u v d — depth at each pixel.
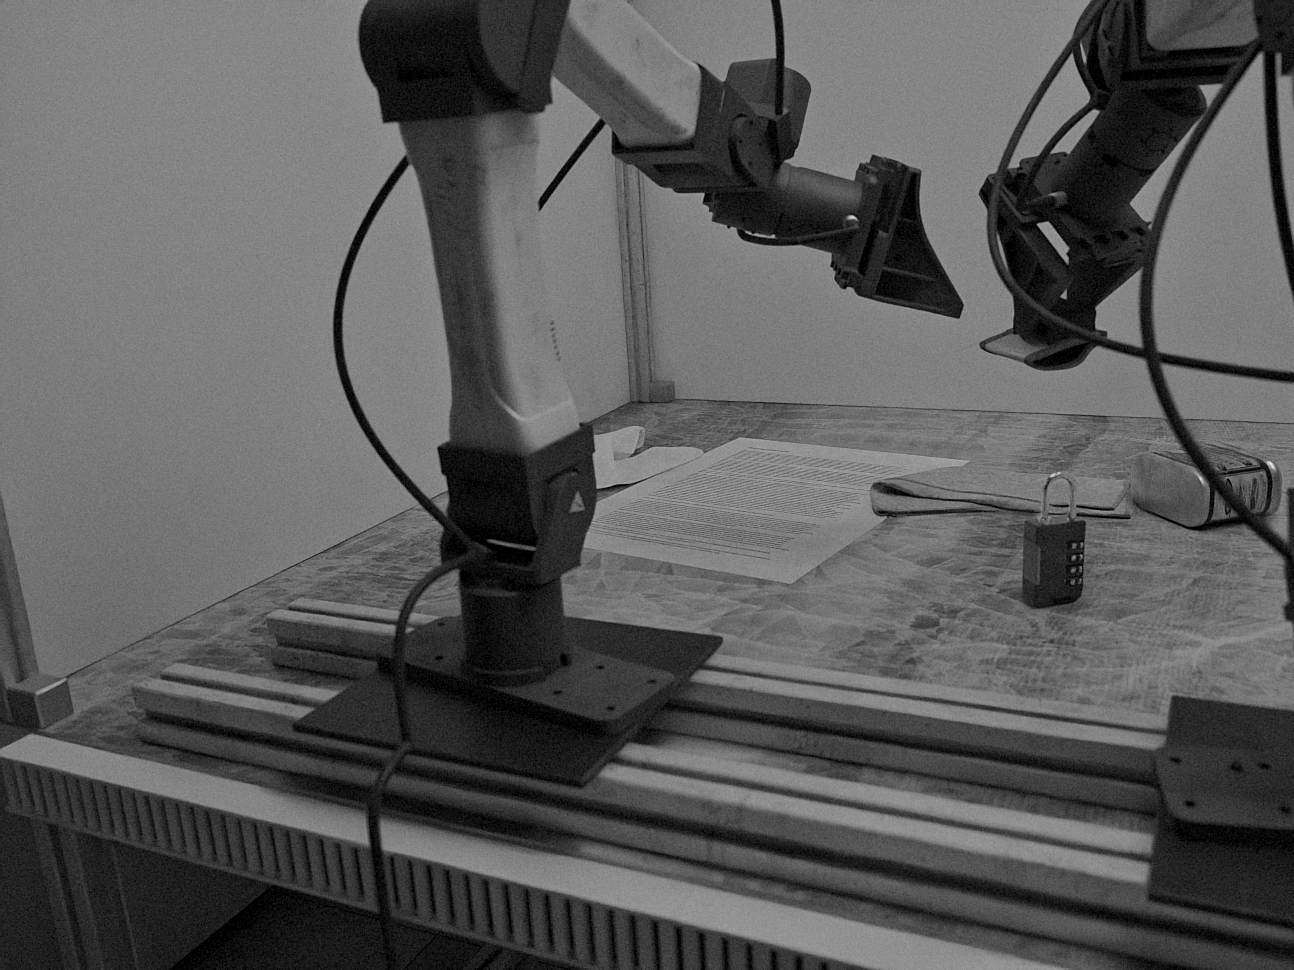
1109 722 0.666
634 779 0.635
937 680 0.816
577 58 0.713
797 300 1.625
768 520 1.173
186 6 0.970
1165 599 0.927
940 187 1.504
